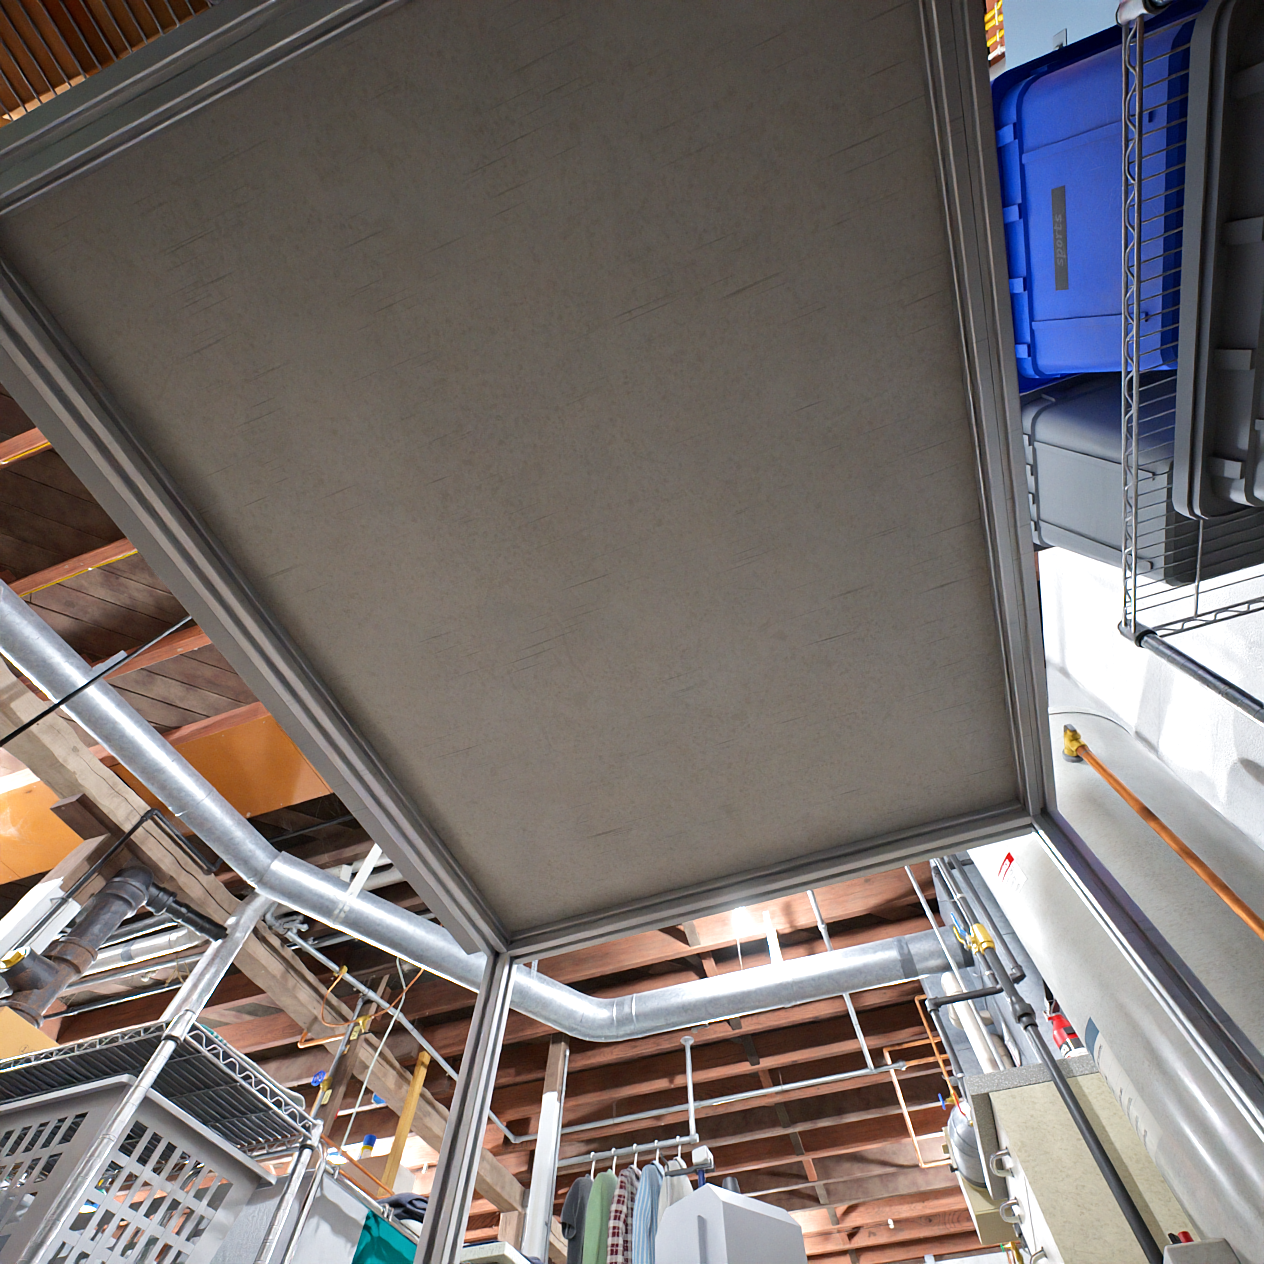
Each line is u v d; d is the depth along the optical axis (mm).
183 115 564
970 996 2260
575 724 903
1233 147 644
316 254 627
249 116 575
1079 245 918
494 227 618
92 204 606
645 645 843
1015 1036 2373
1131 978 1115
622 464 728
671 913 1040
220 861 2994
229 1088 1294
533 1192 3136
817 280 642
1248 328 694
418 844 959
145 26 723
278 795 2781
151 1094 1126
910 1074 3918
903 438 718
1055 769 1466
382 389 687
